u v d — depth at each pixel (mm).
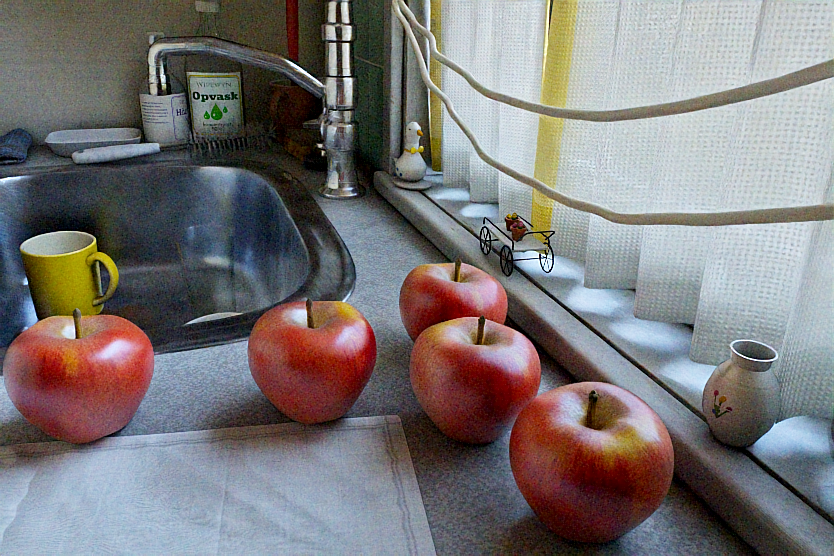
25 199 840
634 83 425
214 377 420
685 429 343
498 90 621
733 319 369
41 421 329
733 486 306
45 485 325
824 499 298
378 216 726
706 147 387
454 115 530
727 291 364
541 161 512
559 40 471
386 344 466
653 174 396
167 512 311
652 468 270
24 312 807
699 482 324
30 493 320
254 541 296
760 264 355
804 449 331
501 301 421
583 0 458
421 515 314
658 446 275
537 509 289
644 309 430
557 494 274
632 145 438
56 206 860
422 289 413
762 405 313
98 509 312
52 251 810
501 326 371
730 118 377
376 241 655
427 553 293
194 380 417
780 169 337
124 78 1000
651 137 436
